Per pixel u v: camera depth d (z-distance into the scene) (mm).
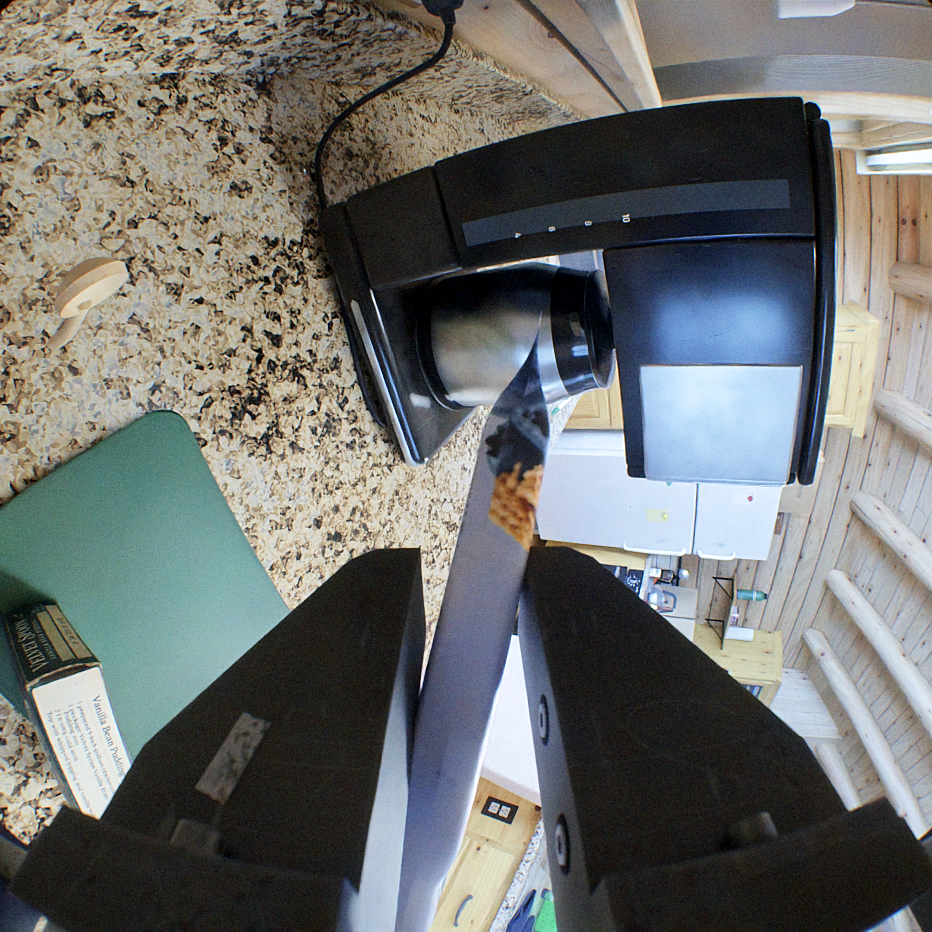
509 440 95
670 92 245
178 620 237
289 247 300
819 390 221
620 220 223
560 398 387
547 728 59
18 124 115
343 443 371
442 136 463
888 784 2043
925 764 1820
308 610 75
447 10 195
